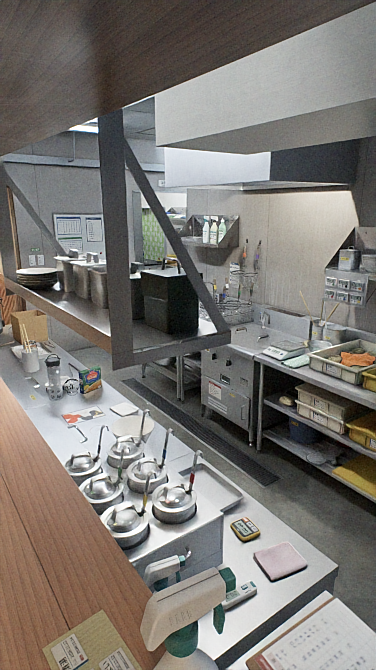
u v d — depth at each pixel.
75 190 5.177
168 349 0.769
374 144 2.879
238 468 3.106
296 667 1.002
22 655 0.608
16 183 4.788
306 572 1.259
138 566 1.073
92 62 0.362
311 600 1.234
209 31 0.298
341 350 3.015
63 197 5.115
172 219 8.063
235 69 0.917
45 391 2.479
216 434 3.568
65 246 5.249
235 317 4.098
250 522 1.426
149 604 0.407
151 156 5.647
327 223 3.278
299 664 1.009
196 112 1.046
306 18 0.278
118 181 0.642
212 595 0.415
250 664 1.008
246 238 4.041
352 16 0.691
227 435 3.551
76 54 0.343
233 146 1.213
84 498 0.925
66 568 0.749
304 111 0.792
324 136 1.049
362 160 2.966
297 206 3.486
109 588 0.710
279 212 3.654
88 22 0.285
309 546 1.354
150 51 0.335
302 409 2.915
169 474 1.399
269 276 3.874
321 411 2.776
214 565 1.248
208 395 3.666
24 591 0.706
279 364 2.909
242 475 3.024
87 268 1.088
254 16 0.275
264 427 3.374
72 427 2.009
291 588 1.207
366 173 2.957
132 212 5.673
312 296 3.509
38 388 2.520
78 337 5.639
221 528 1.228
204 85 1.006
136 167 0.653
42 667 0.593
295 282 3.634
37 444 1.135
